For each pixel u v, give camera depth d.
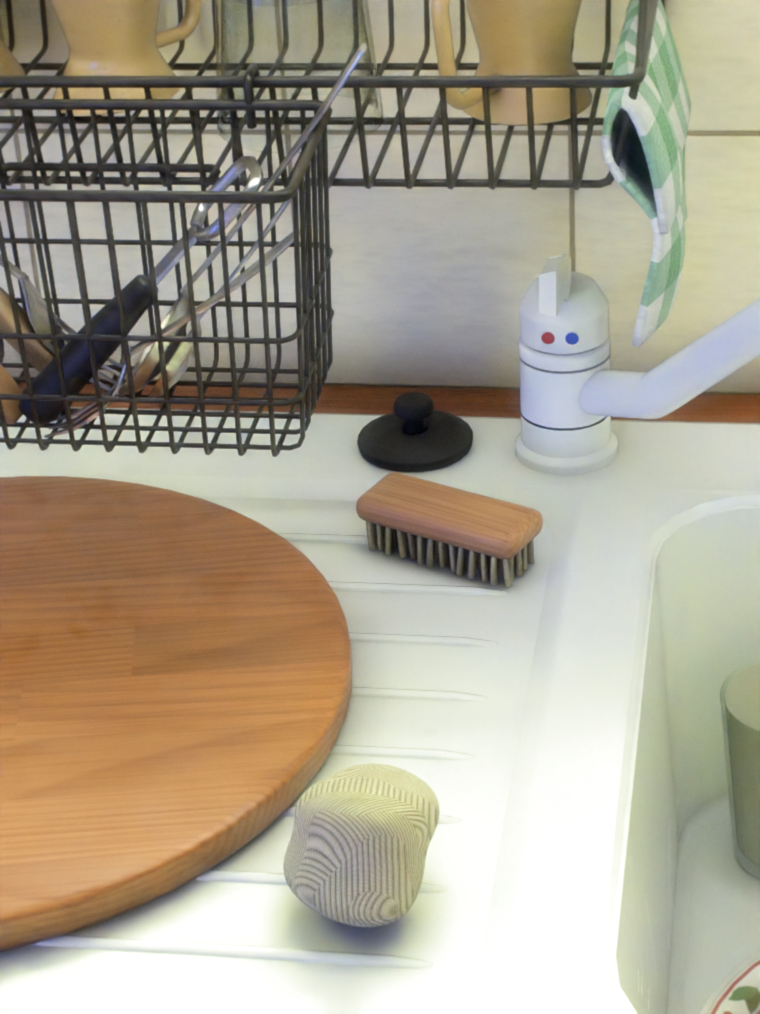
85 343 0.975
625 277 1.234
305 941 0.879
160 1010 0.850
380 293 1.262
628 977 0.903
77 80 0.991
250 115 0.978
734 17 1.153
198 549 1.100
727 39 1.160
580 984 0.841
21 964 0.877
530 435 1.176
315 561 1.123
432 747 0.984
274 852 0.927
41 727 0.978
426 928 0.882
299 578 1.071
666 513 1.134
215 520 1.123
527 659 1.038
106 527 1.123
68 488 1.160
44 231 1.023
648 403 1.119
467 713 1.004
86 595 1.069
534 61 1.055
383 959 0.865
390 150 1.219
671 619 1.139
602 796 0.938
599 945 0.860
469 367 1.277
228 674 1.005
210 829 0.911
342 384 1.295
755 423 1.211
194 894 0.907
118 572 1.086
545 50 1.053
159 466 1.206
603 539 1.115
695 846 1.180
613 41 1.169
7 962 0.879
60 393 0.980
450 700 1.013
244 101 0.975
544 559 1.113
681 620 1.148
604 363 1.156
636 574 1.086
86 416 0.979
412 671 1.035
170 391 1.020
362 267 1.256
